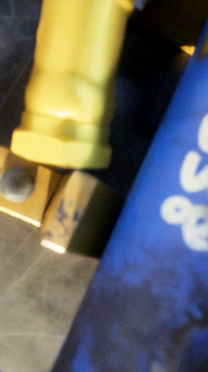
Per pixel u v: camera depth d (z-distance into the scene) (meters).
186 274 0.098
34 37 0.184
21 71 0.182
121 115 0.195
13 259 0.178
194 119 0.114
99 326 0.106
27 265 0.180
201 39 0.136
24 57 0.183
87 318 0.113
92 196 0.124
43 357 0.181
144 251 0.106
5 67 0.180
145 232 0.109
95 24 0.115
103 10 0.115
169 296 0.097
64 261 0.185
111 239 0.126
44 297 0.182
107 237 0.142
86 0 0.113
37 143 0.120
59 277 0.184
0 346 0.176
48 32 0.118
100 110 0.122
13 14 0.182
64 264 0.185
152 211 0.111
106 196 0.132
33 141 0.121
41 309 0.181
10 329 0.177
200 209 0.101
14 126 0.180
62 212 0.120
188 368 0.084
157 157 0.121
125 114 0.196
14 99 0.181
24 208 0.169
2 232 0.177
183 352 0.089
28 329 0.179
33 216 0.170
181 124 0.118
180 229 0.102
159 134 0.130
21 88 0.182
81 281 0.187
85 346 0.107
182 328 0.092
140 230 0.111
